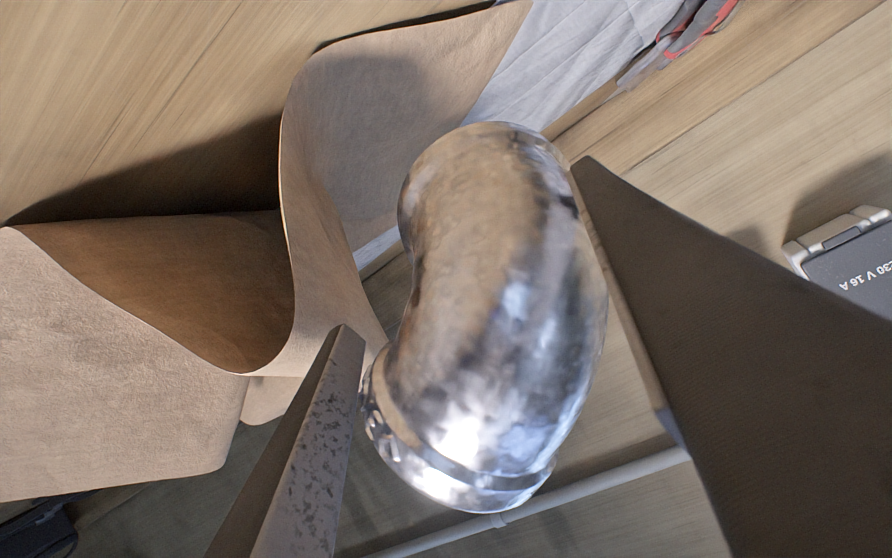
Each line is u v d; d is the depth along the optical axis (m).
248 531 0.064
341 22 0.147
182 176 0.173
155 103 0.134
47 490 0.200
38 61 0.104
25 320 0.171
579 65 0.297
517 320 0.072
